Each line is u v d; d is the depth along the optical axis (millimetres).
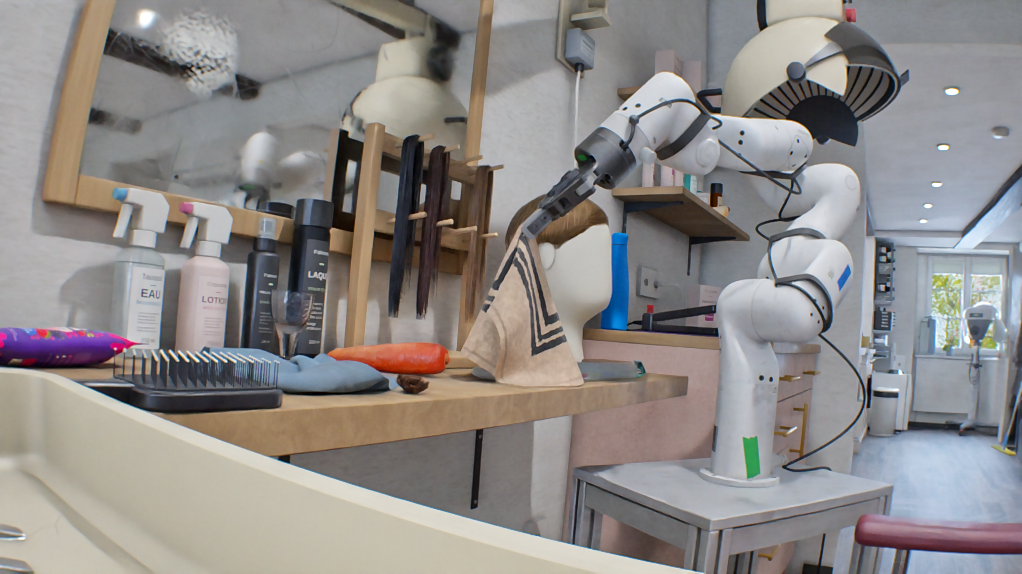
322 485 116
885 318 6709
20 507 151
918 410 7003
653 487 915
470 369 1015
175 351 724
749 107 1266
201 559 135
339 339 1020
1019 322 5989
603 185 888
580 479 1023
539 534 1565
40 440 192
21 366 452
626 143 843
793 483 967
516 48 1422
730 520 771
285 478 121
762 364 962
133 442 154
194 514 137
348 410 505
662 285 2136
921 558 2408
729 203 2590
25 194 595
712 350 1539
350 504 111
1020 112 2898
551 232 1200
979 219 5314
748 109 1274
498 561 95
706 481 969
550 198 859
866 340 5251
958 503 3321
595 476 977
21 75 572
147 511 149
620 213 1926
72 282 652
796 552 2310
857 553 951
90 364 524
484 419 664
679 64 1985
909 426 7112
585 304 1209
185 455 140
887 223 6307
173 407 373
